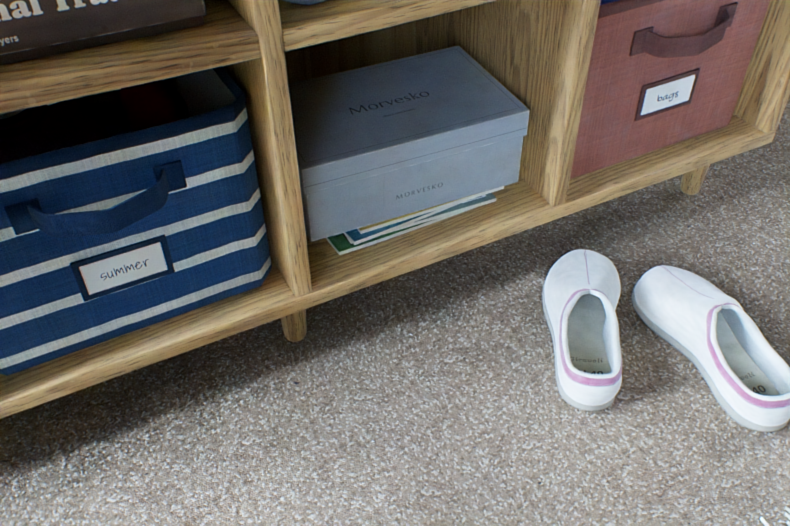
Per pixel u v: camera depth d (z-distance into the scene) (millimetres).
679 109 1129
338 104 1005
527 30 997
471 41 1126
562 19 929
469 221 1050
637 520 865
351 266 986
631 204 1273
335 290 966
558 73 967
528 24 992
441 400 984
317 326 1080
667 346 1048
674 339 1040
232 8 768
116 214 765
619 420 961
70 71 677
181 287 897
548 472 908
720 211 1257
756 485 897
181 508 880
